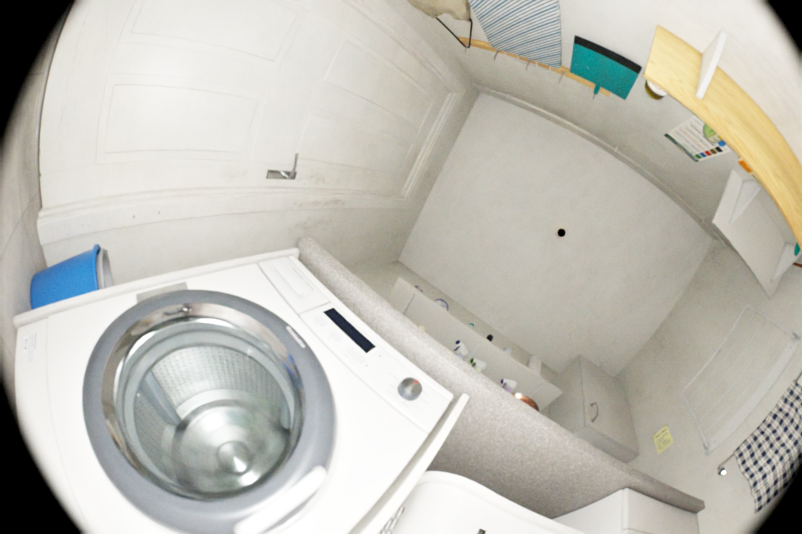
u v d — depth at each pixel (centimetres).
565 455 41.1
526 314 182.4
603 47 44.0
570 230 156.6
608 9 29.2
